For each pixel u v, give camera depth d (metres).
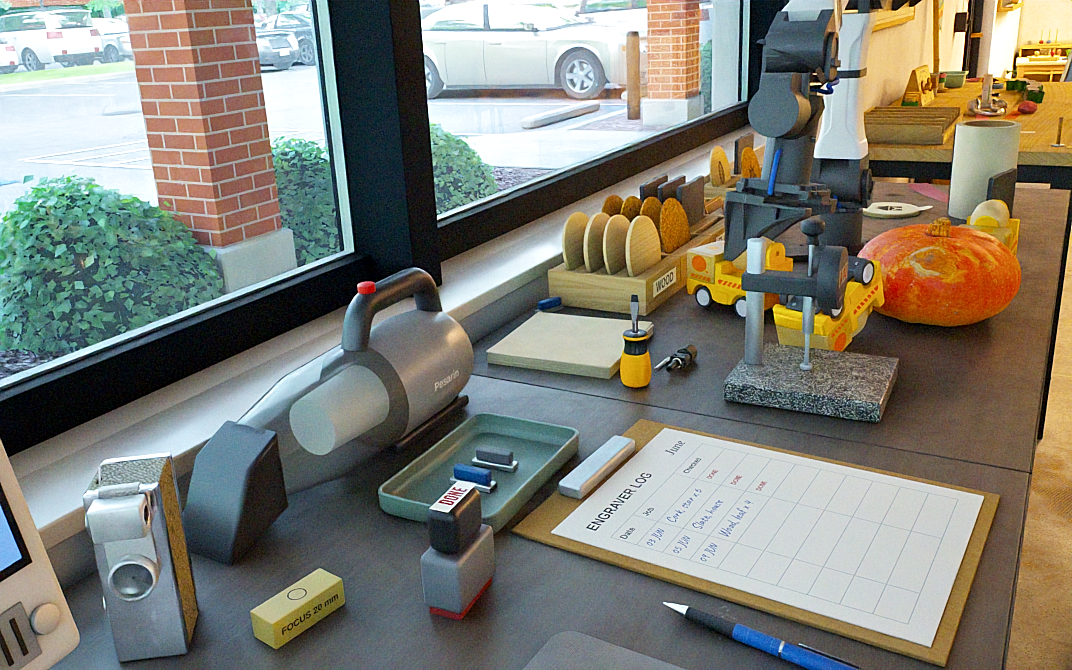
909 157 2.577
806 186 1.095
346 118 1.141
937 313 1.057
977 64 6.983
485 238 1.416
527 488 0.759
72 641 0.496
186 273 4.207
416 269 0.901
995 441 0.823
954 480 0.763
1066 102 3.267
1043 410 2.612
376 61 1.093
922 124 2.676
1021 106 3.064
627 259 1.201
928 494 0.736
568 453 0.824
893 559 0.656
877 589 0.625
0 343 4.062
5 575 0.467
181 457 0.788
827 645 0.582
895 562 0.653
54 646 0.487
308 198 4.903
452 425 0.917
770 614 0.614
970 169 1.539
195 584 0.649
